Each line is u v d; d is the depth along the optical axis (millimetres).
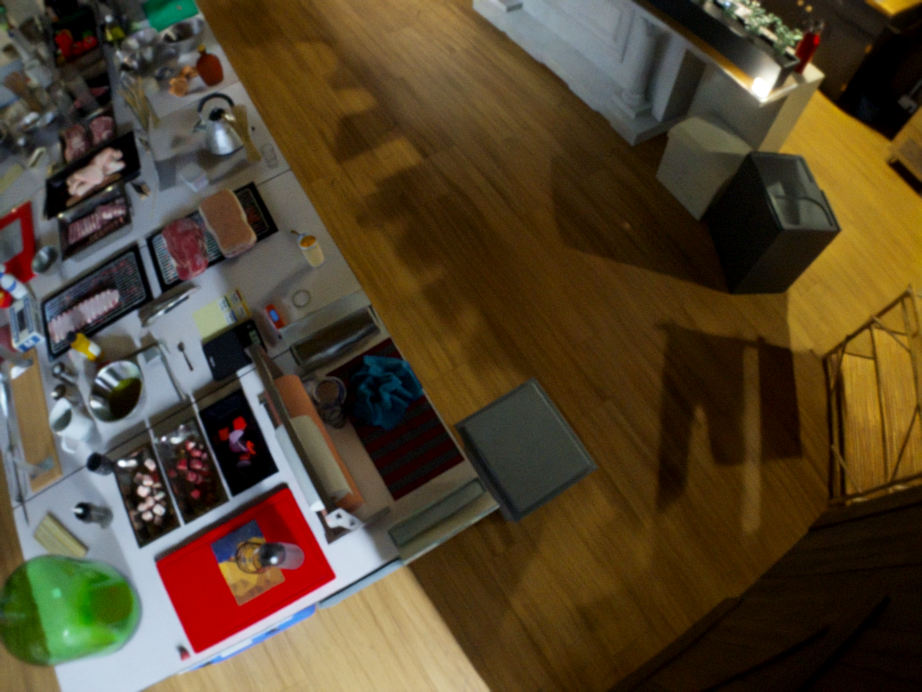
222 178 2178
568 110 3356
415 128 3289
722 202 2736
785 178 2332
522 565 2188
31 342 1817
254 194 2120
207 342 1818
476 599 2130
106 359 1813
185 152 2262
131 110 2432
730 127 2771
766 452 2367
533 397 1969
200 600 1442
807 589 1622
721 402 2484
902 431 1958
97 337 1854
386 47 3689
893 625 984
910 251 2891
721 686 1330
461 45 3682
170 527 1554
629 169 3128
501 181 3084
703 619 2006
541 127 3283
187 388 1762
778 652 1255
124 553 1512
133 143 2224
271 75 3590
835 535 1873
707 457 2369
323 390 1744
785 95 2220
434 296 2755
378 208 3009
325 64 3619
